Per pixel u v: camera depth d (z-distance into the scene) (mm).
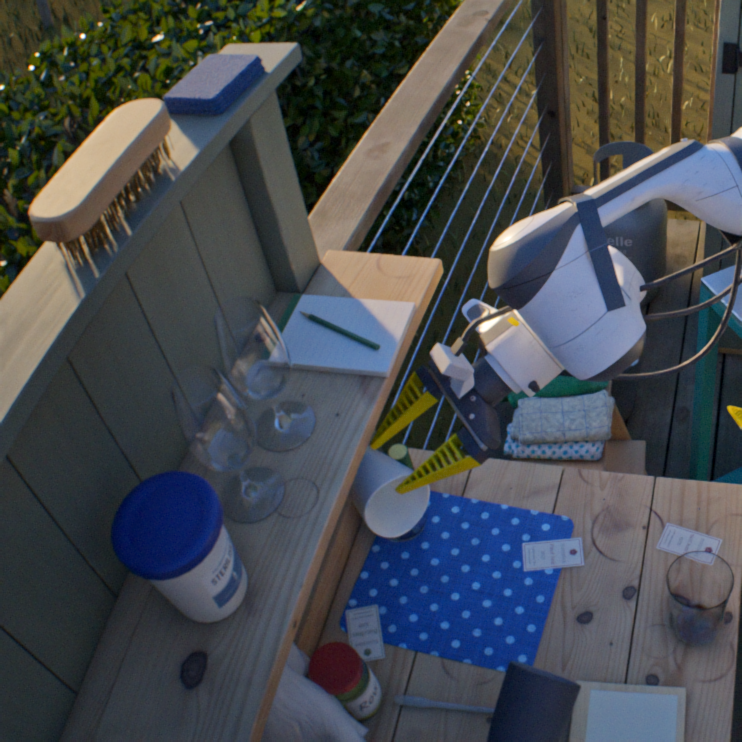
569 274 831
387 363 873
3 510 504
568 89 2745
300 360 867
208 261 798
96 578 622
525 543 1166
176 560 575
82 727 557
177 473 632
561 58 2587
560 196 2874
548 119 2672
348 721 821
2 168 1367
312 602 1018
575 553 1161
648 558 1165
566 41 2626
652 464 2335
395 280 978
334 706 809
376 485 888
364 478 902
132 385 681
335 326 898
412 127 1471
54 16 4560
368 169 1374
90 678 590
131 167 593
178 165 655
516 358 920
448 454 907
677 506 1230
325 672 903
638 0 2488
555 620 1087
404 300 954
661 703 1006
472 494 1219
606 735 971
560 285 828
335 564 1086
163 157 663
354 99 2534
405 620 1065
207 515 608
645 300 2773
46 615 548
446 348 904
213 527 602
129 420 678
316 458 790
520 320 932
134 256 593
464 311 978
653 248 2612
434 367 965
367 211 1295
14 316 515
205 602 626
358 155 1402
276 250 910
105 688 587
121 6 1982
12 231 1184
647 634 1082
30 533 535
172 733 572
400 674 1011
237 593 659
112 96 1447
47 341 501
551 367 941
